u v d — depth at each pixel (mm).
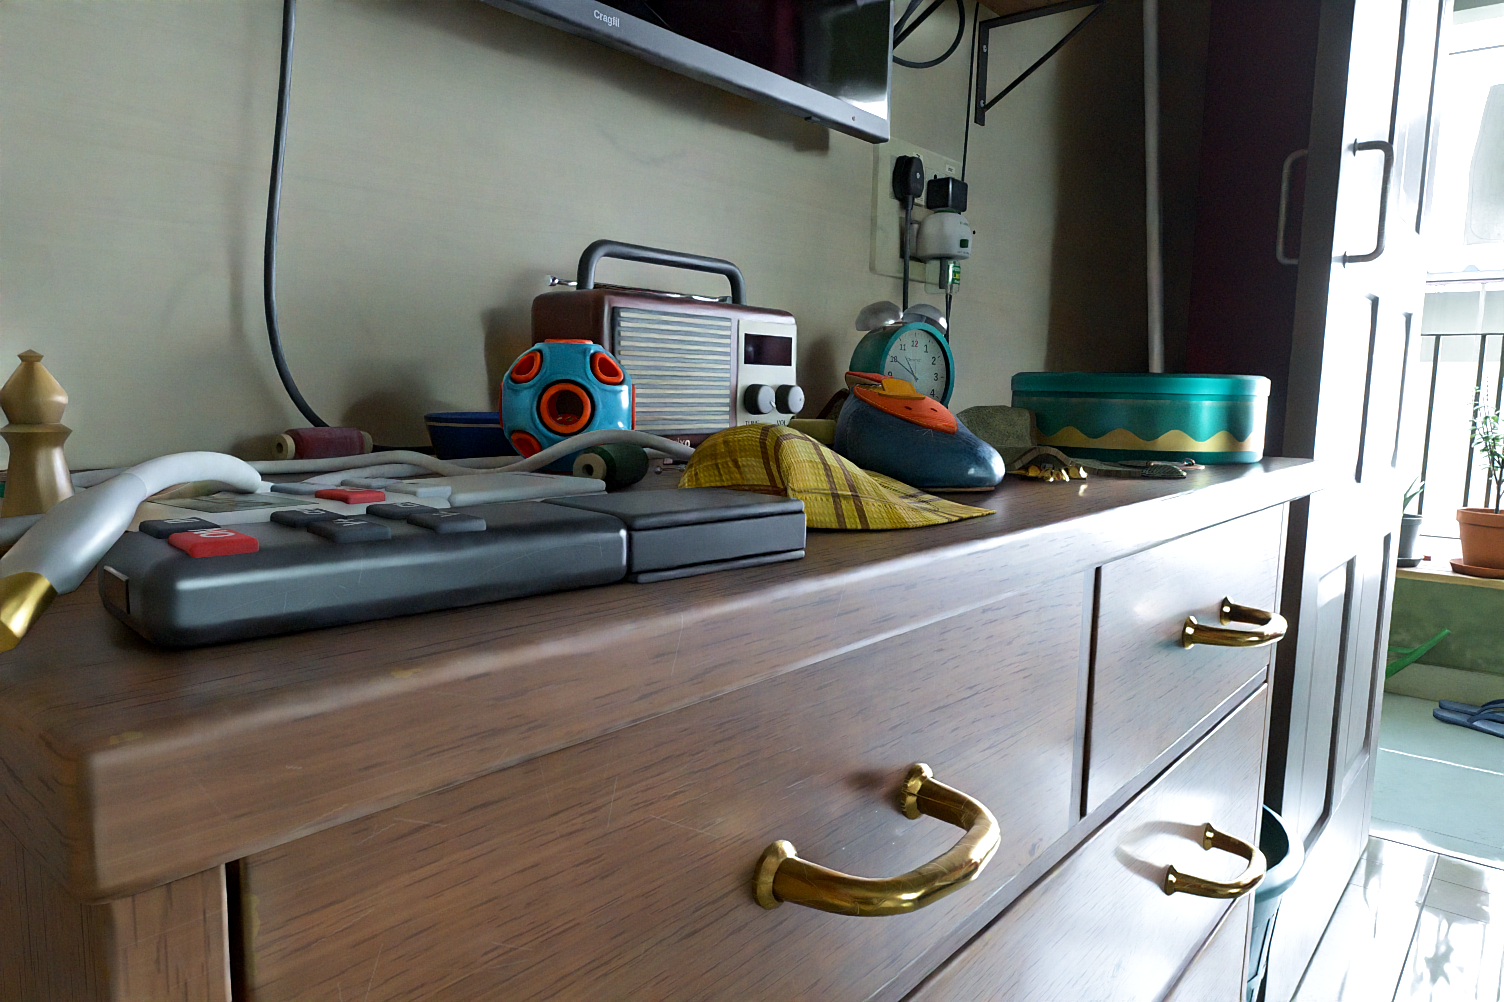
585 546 236
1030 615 436
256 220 588
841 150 1027
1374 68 1248
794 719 306
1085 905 527
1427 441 2834
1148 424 709
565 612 219
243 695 157
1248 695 784
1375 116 1284
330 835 191
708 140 875
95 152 522
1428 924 1617
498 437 587
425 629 201
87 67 516
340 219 627
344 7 616
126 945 165
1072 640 477
